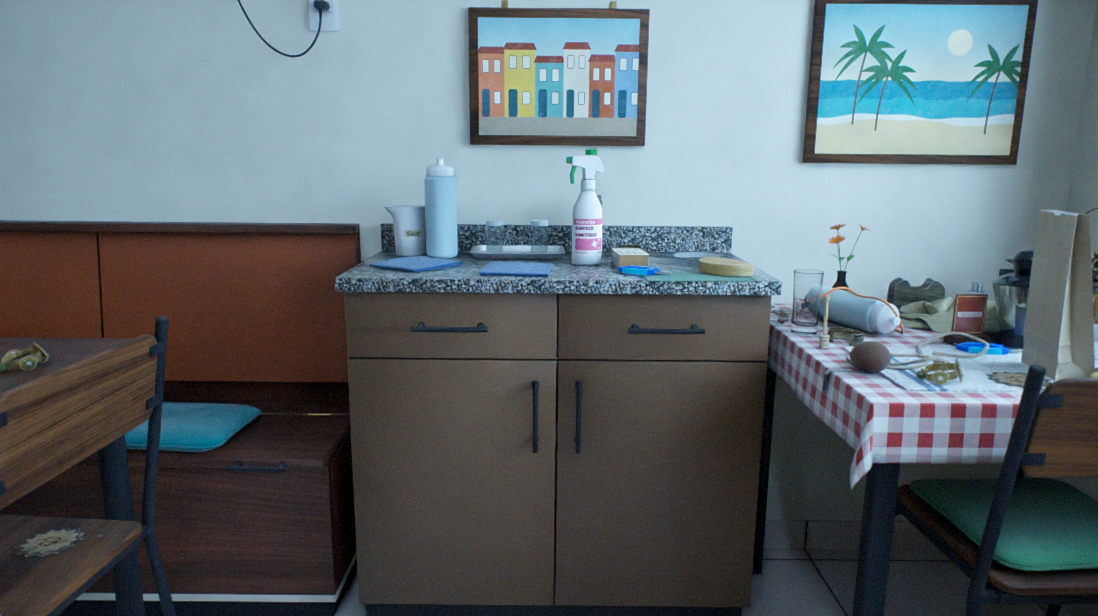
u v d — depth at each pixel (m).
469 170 1.987
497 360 1.627
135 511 1.760
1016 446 1.133
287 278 1.989
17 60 1.933
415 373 1.633
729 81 1.940
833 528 2.186
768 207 2.006
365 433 1.661
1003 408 1.206
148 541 1.445
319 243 1.983
